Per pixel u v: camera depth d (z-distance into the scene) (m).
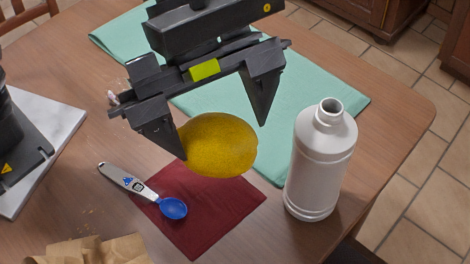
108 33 0.905
